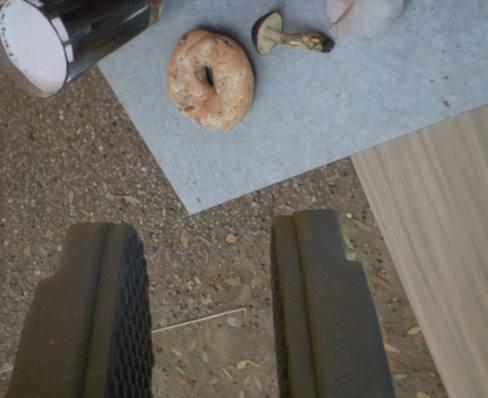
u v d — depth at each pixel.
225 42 0.694
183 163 0.819
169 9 0.730
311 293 0.116
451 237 0.815
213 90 0.730
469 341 0.869
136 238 0.137
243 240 1.952
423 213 0.818
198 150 0.798
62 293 0.119
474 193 0.775
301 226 0.127
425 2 0.596
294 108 0.708
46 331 0.113
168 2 0.727
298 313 0.114
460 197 0.786
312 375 0.106
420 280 0.863
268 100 0.719
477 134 0.743
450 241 0.818
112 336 0.113
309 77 0.683
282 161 0.745
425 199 0.809
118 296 0.119
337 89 0.674
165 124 0.806
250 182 0.781
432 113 0.637
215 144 0.782
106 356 0.110
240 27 0.697
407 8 0.606
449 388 0.918
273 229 0.131
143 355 0.138
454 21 0.592
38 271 2.534
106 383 0.107
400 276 0.876
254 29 0.651
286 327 0.113
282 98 0.709
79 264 0.123
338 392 0.102
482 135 0.741
